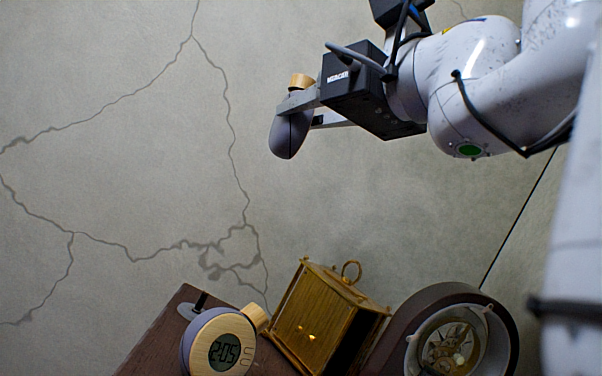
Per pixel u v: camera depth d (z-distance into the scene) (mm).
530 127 392
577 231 174
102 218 821
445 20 814
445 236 841
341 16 808
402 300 847
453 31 457
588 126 189
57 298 829
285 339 714
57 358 837
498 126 400
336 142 823
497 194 838
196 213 825
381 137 578
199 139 816
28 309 829
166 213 823
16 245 820
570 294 169
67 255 824
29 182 813
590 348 157
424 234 839
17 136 806
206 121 814
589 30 340
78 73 802
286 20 806
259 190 825
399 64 479
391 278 843
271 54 809
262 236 831
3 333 831
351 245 837
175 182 820
